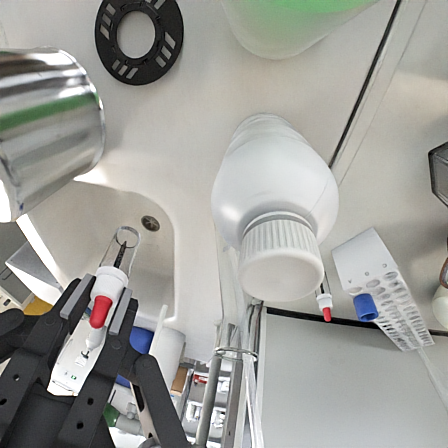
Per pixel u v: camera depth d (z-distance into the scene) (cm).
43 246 48.3
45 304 244.8
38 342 6.8
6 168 11.9
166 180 26.0
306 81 15.3
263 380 29.8
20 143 12.4
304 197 7.8
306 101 16.5
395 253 25.1
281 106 17.4
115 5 13.1
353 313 37.9
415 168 17.0
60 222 51.4
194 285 41.3
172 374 54.2
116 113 21.0
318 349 34.7
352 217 23.3
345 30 11.7
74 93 16.7
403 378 29.2
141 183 26.9
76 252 61.6
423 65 11.3
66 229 54.6
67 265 58.0
